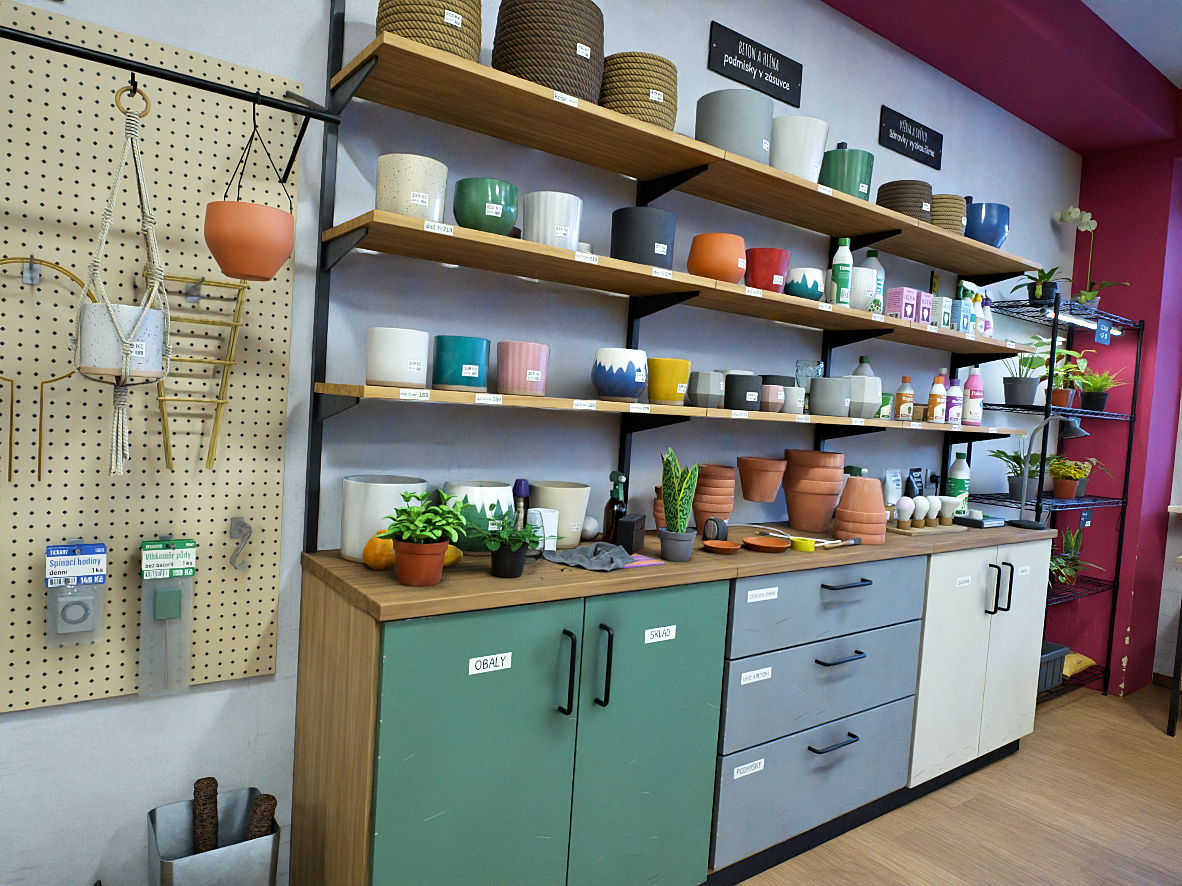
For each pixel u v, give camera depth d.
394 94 1.623
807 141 2.183
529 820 1.544
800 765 2.067
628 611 1.659
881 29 2.732
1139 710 3.494
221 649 1.583
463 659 1.426
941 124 3.061
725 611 1.842
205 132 1.493
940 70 3.018
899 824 2.378
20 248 1.334
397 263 1.768
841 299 2.281
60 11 1.358
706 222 2.336
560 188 2.016
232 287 1.516
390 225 1.423
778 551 2.031
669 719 1.758
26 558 1.373
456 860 1.450
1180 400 3.817
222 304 1.535
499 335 1.941
